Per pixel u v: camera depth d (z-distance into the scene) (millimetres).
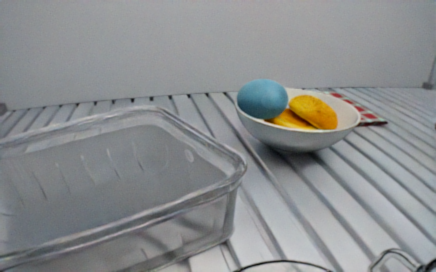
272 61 575
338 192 279
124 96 542
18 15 377
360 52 613
